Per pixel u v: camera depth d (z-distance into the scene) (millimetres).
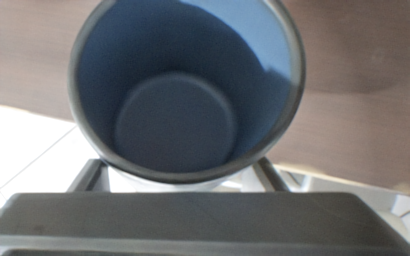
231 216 85
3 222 96
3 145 1237
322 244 73
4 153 1239
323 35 247
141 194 99
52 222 93
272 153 261
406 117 240
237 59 163
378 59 241
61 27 288
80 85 134
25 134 1216
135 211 92
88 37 132
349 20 243
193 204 92
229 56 167
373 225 76
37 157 1213
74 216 94
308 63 251
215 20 148
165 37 171
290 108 113
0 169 1247
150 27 159
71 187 136
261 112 149
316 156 254
